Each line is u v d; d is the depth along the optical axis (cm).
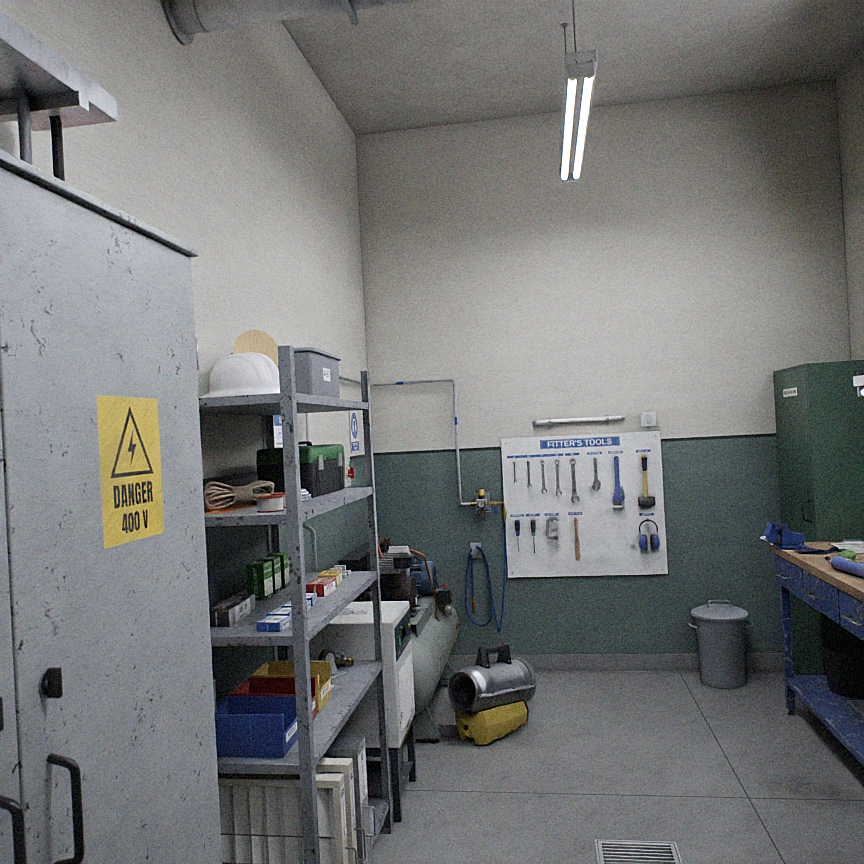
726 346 462.1
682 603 466.7
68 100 147.4
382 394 495.7
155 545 141.2
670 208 466.9
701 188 464.0
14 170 108.2
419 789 331.1
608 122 472.5
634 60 414.6
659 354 468.3
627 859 270.0
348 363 448.5
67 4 189.9
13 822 95.8
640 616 470.7
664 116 467.2
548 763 349.9
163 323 148.6
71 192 119.3
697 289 464.6
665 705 413.5
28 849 103.6
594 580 475.0
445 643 412.2
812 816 292.0
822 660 397.0
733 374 461.5
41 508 110.0
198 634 156.3
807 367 396.5
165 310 149.7
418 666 363.9
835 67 435.8
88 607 119.9
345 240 456.9
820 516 395.8
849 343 451.1
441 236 489.2
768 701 411.4
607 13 365.6
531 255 480.3
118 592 128.4
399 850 283.4
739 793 312.8
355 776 230.8
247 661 279.0
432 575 436.7
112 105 160.3
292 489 206.7
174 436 150.6
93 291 125.8
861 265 429.7
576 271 475.9
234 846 217.6
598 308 473.9
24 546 106.0
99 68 202.7
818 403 395.7
